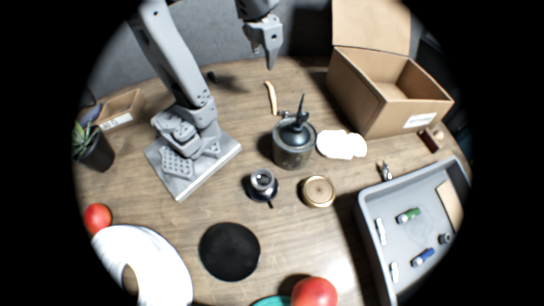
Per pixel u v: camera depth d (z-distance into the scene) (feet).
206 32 1.345
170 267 0.525
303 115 0.680
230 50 1.572
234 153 0.951
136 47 1.203
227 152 0.918
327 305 0.442
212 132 0.811
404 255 0.646
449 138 1.140
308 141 0.816
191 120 0.668
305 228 0.765
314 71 1.526
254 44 0.939
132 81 1.485
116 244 0.496
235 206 0.817
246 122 1.124
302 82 1.405
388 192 0.811
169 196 0.826
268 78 1.425
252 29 0.707
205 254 0.630
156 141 0.952
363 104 0.954
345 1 0.908
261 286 0.617
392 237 0.706
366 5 0.930
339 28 1.033
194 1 1.055
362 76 0.901
